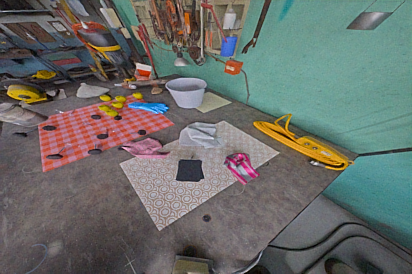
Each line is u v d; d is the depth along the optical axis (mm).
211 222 455
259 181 557
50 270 377
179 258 388
